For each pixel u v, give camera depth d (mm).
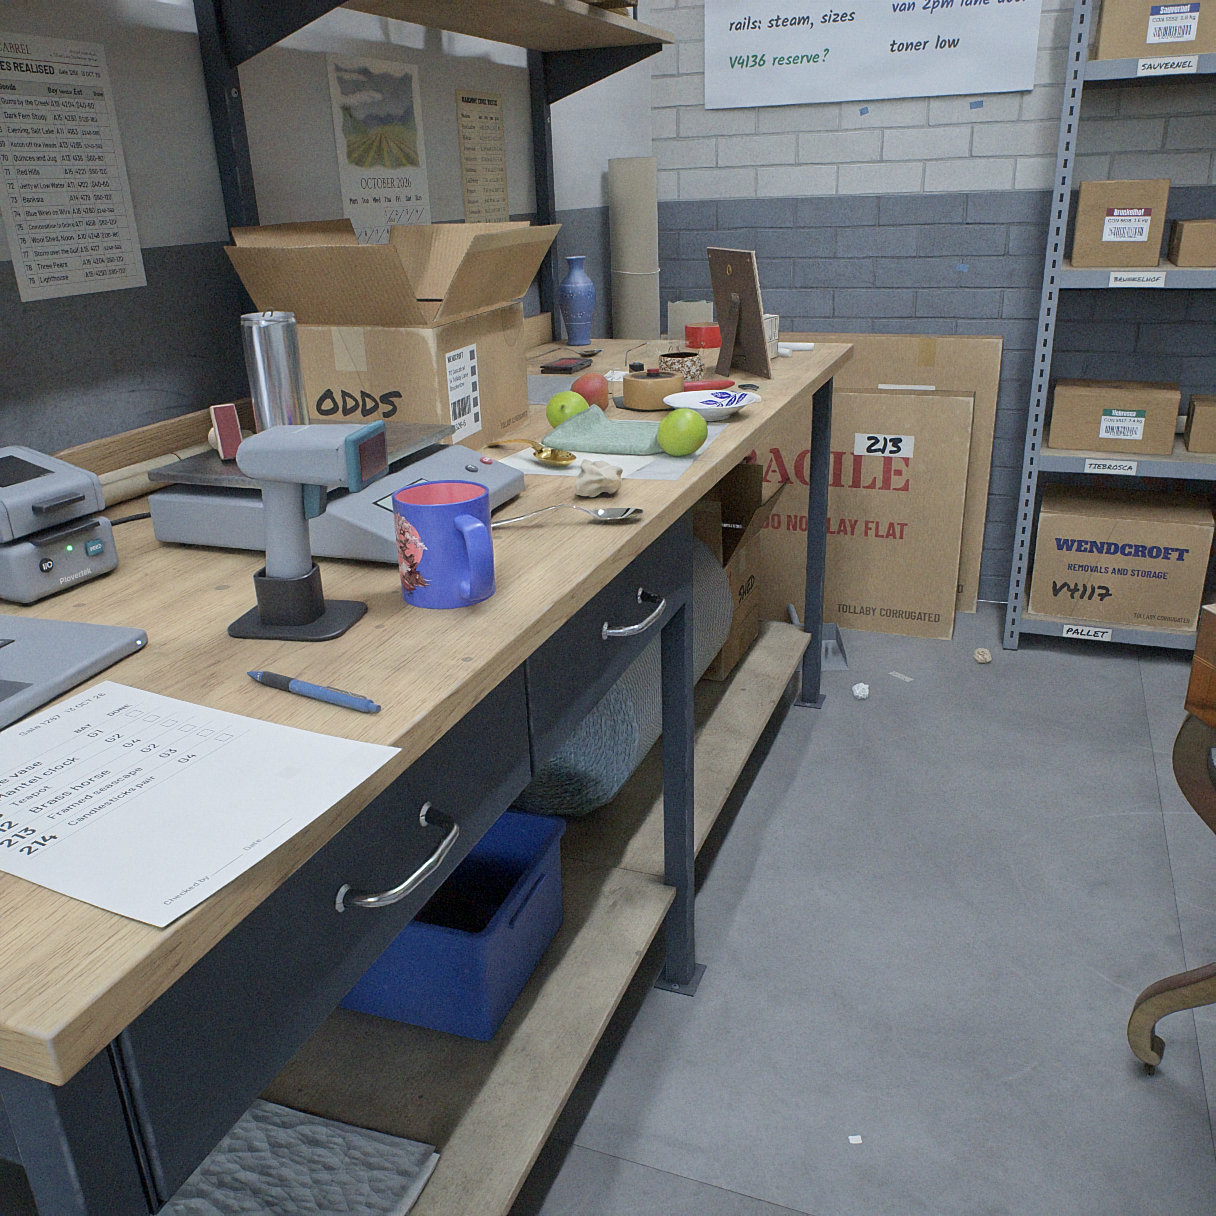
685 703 1635
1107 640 2951
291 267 1408
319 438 894
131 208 1464
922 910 2001
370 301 1424
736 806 2352
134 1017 563
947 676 2919
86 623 958
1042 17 2822
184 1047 654
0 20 1260
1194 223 2604
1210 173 2811
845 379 3216
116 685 872
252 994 711
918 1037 1708
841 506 3116
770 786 2425
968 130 2975
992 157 2977
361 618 996
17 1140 596
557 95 2494
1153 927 1935
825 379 2204
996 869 2110
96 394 1445
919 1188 1455
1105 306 3007
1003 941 1913
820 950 1907
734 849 2202
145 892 613
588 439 1613
